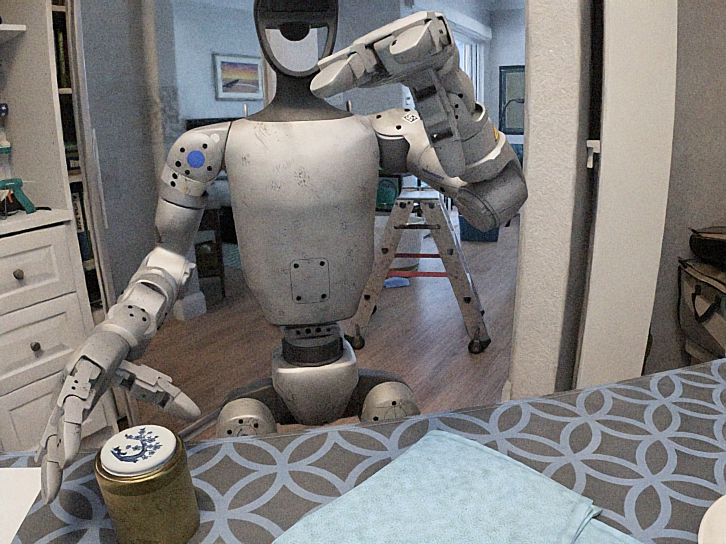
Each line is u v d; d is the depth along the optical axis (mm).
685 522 379
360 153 644
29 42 1418
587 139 1333
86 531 399
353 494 417
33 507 422
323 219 646
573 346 1630
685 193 1624
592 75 1325
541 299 1334
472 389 2096
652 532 375
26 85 1489
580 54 1124
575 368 1751
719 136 1584
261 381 786
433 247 4481
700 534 340
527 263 1331
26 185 1654
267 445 532
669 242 1669
